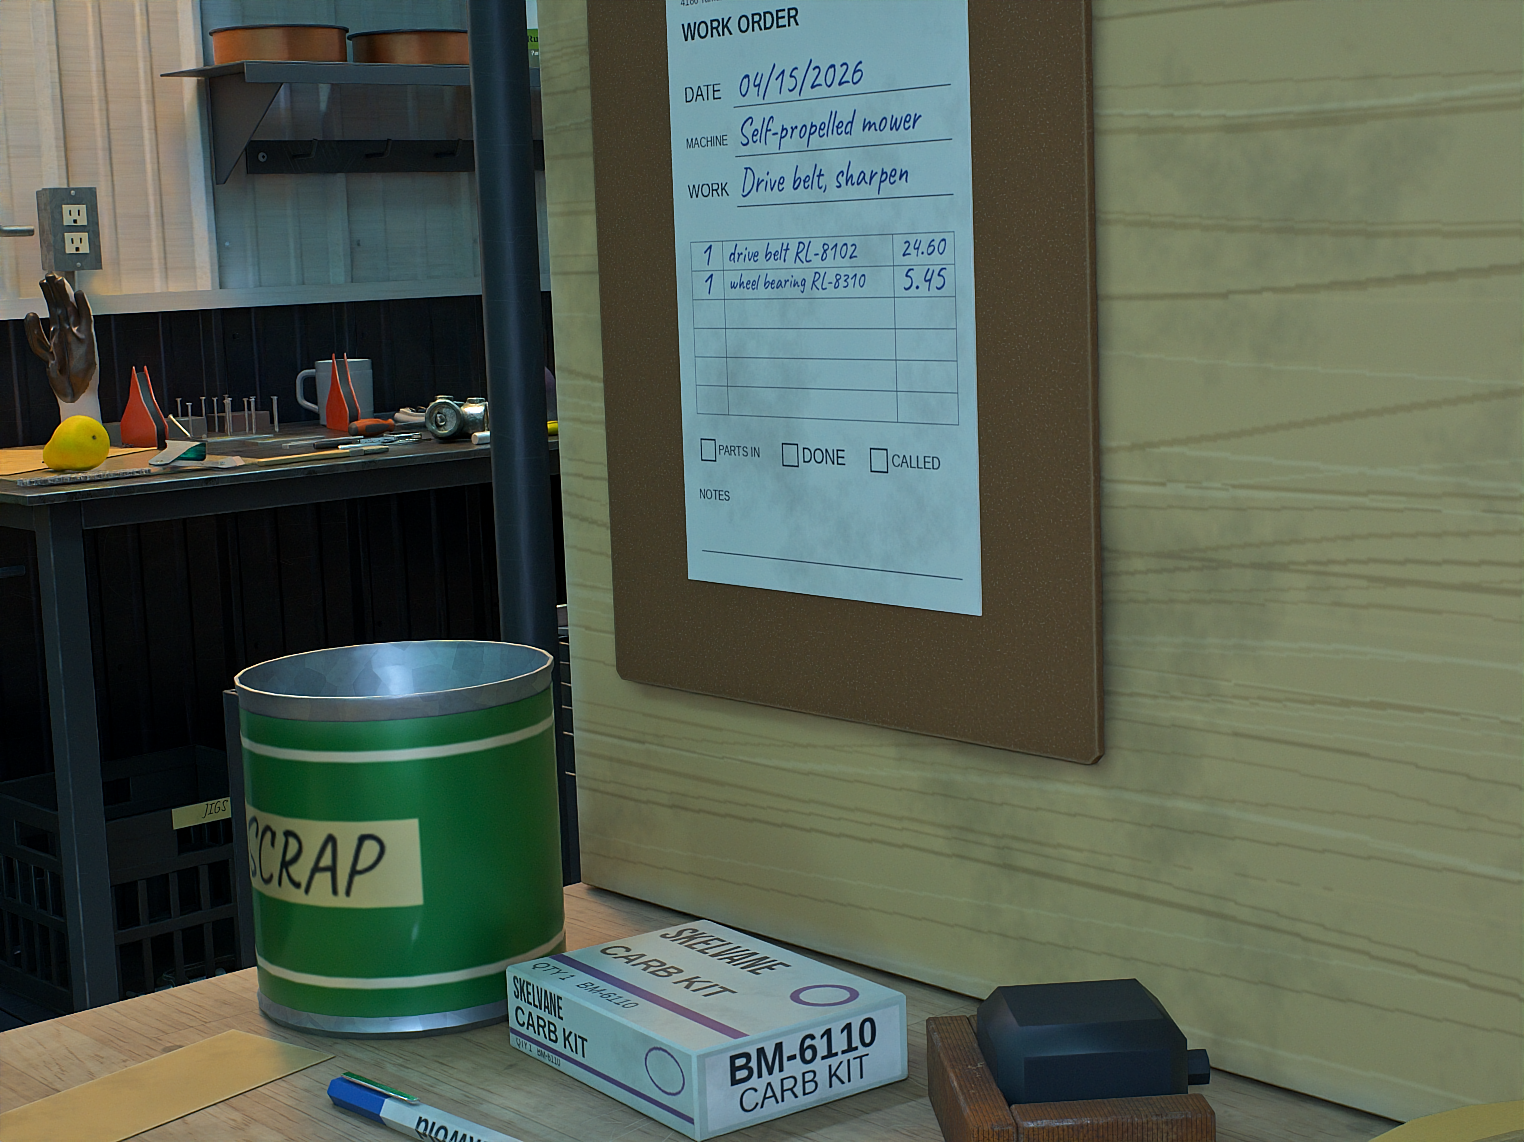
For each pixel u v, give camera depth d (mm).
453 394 3831
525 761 755
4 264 3315
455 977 742
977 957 749
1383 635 621
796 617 786
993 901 741
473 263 3838
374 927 736
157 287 3471
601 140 835
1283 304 632
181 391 3511
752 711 818
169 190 3474
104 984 2760
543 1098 685
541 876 765
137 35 3422
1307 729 643
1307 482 633
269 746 742
